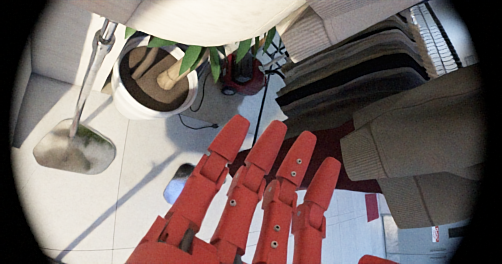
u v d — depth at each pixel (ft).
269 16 0.670
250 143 5.904
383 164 1.085
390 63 2.514
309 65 3.727
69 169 2.876
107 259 2.974
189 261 0.175
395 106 1.210
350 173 1.209
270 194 0.350
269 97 7.065
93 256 2.846
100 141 3.284
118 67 2.681
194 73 3.576
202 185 0.278
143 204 3.598
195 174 0.285
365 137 1.230
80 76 2.968
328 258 7.555
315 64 3.564
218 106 5.362
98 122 3.363
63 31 2.046
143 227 3.501
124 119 3.688
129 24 0.628
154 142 4.000
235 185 0.314
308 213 0.348
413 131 1.033
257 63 5.308
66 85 3.097
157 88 3.202
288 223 0.313
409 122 1.072
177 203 0.249
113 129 3.517
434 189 1.148
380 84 2.604
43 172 2.643
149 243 0.180
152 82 3.163
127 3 0.510
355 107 2.642
